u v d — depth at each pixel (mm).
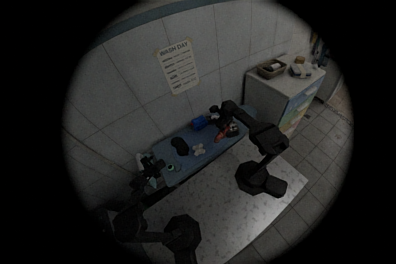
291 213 1258
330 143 1638
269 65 1055
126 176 1126
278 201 663
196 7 580
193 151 952
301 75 915
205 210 695
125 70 608
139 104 772
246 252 1116
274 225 1223
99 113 663
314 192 1330
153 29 555
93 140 737
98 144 774
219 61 882
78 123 620
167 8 521
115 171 1009
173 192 779
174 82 804
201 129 1064
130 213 340
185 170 873
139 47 576
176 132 1116
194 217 680
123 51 548
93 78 542
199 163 890
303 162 1563
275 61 1027
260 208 659
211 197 733
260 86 1020
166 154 972
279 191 647
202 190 764
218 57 856
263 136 417
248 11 727
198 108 1072
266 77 963
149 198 1584
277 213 629
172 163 920
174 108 939
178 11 554
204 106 1095
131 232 316
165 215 704
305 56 1487
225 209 684
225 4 633
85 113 616
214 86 1010
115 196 1225
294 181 709
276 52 1133
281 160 797
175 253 542
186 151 947
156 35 580
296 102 960
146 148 1044
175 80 799
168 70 733
